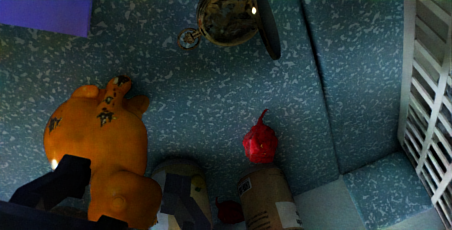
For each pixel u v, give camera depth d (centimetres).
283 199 31.0
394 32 22.6
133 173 15.0
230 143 30.4
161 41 19.6
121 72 21.0
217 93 24.5
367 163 41.3
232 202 40.9
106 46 19.0
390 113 32.0
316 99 27.5
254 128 28.1
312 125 30.7
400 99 29.6
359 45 23.1
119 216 13.5
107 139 16.9
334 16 20.5
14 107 21.3
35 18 15.4
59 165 13.6
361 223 39.6
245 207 32.3
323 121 30.6
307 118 29.6
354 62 24.5
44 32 17.2
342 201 42.8
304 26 21.1
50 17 15.6
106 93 19.8
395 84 28.0
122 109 19.2
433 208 35.9
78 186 13.8
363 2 19.9
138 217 14.0
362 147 37.0
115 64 20.3
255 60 22.5
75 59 19.3
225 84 23.9
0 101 20.5
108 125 17.6
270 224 28.9
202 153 30.9
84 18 16.2
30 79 19.6
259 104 26.5
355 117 31.2
